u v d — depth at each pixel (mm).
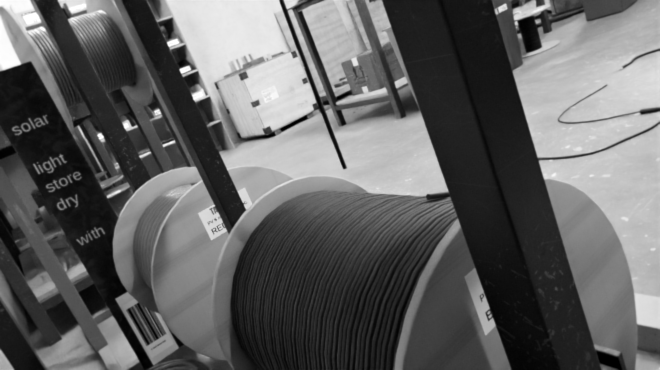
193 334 801
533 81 2706
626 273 471
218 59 5001
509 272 301
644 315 806
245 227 611
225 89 4682
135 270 1040
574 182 1437
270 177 873
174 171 1082
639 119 1679
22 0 4092
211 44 4960
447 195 478
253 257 578
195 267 801
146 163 4592
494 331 368
